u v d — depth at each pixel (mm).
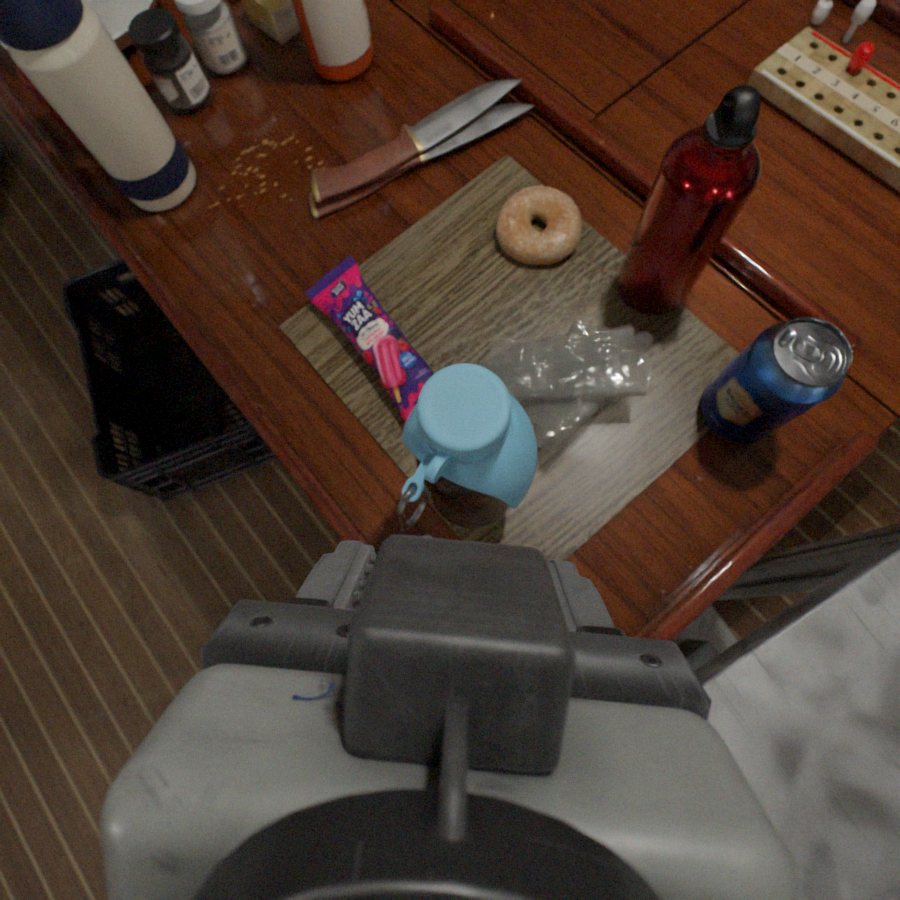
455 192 602
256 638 108
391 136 630
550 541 488
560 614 84
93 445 1123
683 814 76
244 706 89
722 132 376
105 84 489
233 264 597
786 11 641
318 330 564
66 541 1299
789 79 584
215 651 103
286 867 61
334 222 603
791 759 409
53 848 1118
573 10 664
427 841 61
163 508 1305
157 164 572
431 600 84
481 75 650
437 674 76
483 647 75
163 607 1239
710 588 442
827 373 391
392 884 56
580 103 628
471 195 597
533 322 549
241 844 70
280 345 565
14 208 1593
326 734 84
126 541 1289
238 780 75
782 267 549
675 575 475
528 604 85
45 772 1160
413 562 96
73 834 1123
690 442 504
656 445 505
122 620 1238
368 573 166
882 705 415
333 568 152
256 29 694
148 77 684
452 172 610
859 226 556
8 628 1251
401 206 602
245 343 569
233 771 77
